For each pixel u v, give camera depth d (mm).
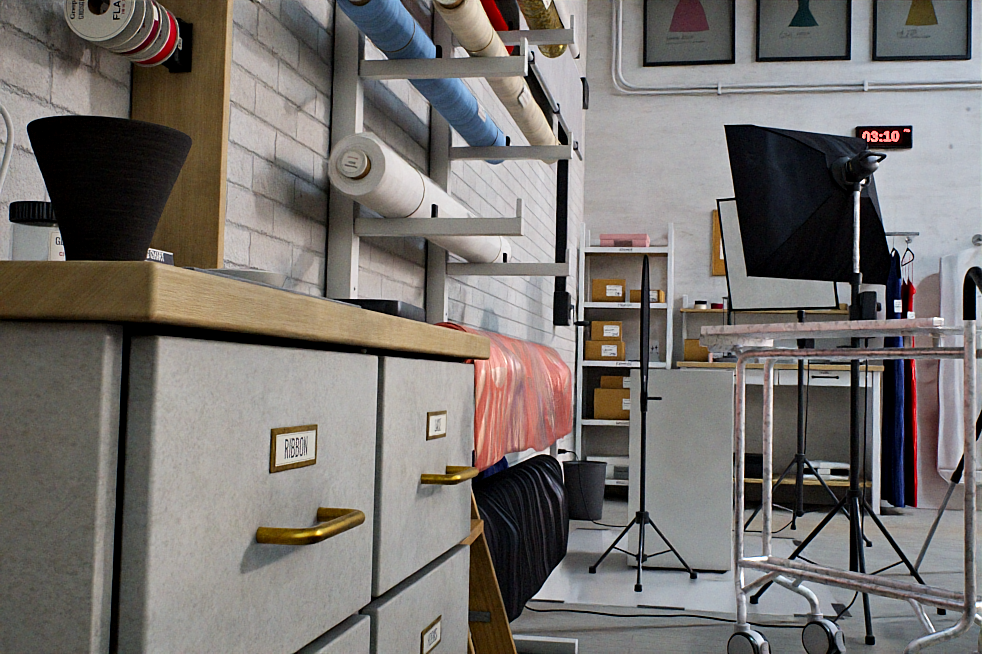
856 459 3759
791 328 2946
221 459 683
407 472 1125
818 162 3872
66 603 576
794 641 3404
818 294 5484
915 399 6905
